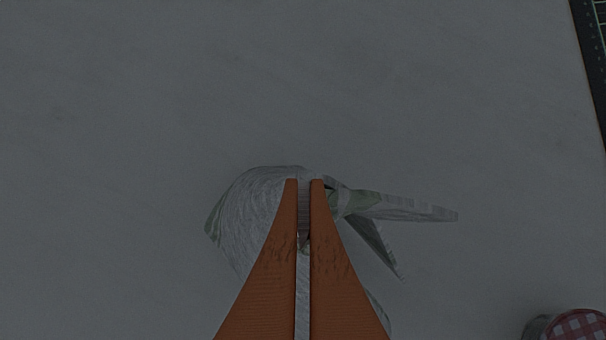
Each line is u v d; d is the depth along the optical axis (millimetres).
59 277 506
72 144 537
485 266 492
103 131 539
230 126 535
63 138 539
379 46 549
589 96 527
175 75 551
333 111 534
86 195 524
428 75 539
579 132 518
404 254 498
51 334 494
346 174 518
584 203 502
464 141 521
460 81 536
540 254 493
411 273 494
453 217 226
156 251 508
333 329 116
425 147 521
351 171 519
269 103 539
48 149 537
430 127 526
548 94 529
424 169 516
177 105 543
